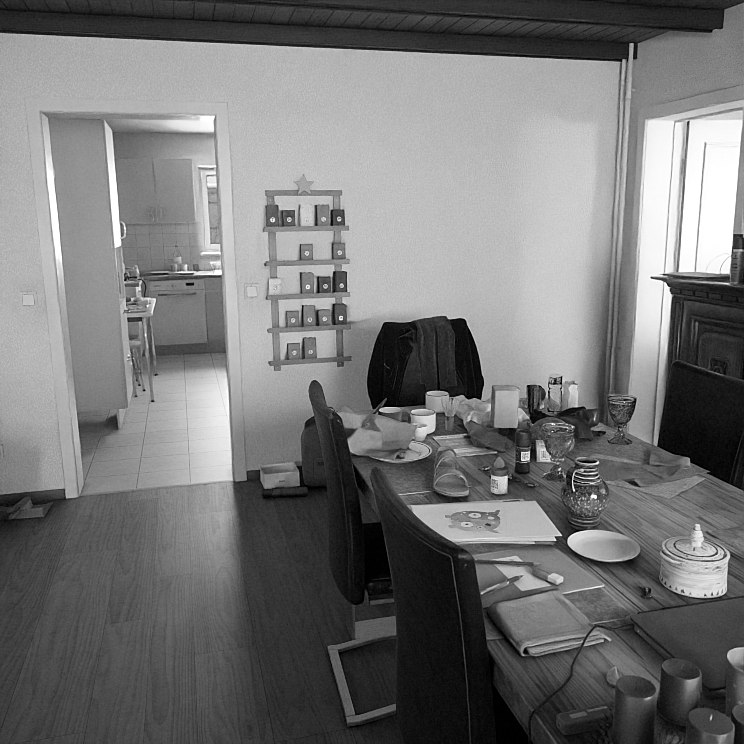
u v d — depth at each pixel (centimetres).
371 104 404.2
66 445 396.5
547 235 446.4
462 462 221.5
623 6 345.8
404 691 152.7
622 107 437.5
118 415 533.2
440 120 415.8
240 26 370.6
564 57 425.2
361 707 226.8
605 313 467.1
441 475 196.3
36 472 396.7
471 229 433.2
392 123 409.2
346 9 321.5
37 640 265.5
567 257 452.7
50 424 393.7
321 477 406.7
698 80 380.5
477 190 429.4
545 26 386.3
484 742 125.2
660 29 361.5
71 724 220.8
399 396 366.5
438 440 242.1
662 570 147.0
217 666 248.6
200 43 376.2
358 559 208.3
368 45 388.4
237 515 375.8
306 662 250.2
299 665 248.6
